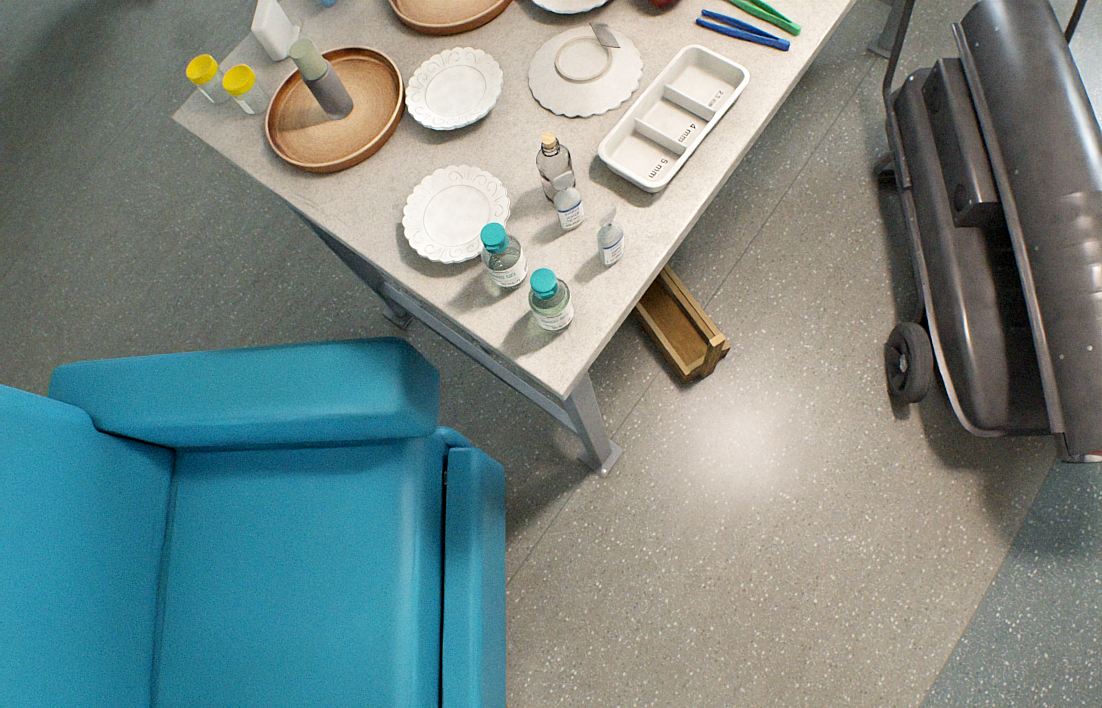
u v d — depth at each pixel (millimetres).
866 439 1359
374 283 1439
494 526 1173
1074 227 956
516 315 702
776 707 1229
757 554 1325
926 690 1189
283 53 873
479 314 710
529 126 776
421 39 851
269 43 847
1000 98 1092
